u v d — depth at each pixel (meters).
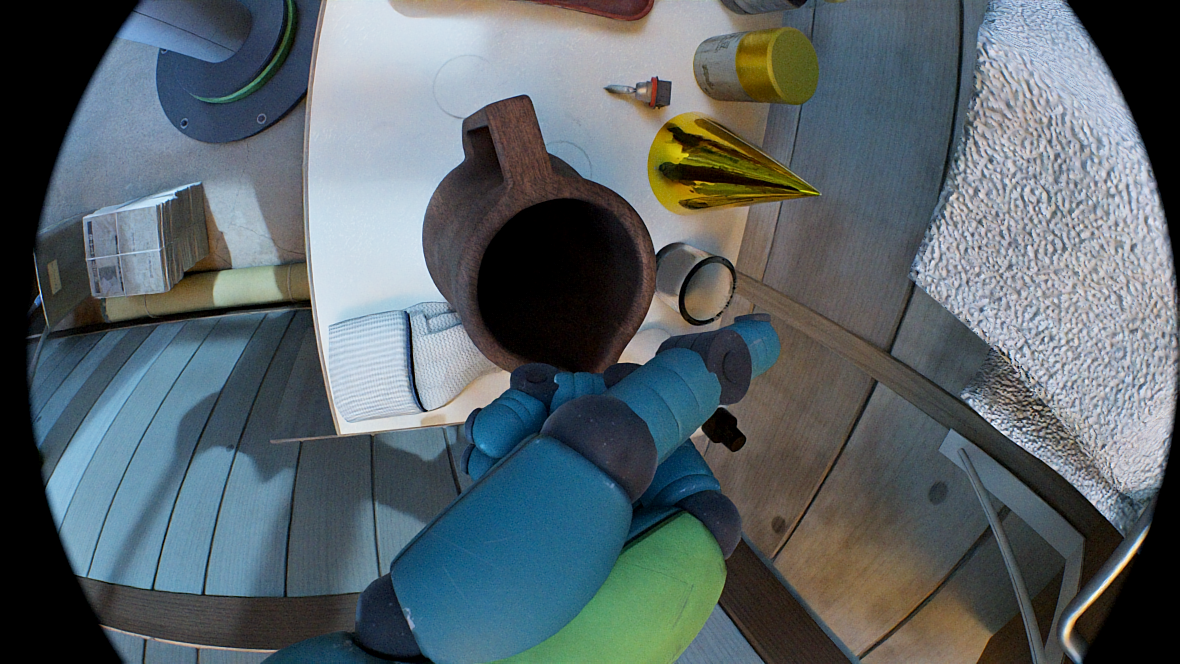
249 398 0.563
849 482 0.360
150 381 0.497
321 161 0.251
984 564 0.213
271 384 0.614
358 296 0.315
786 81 0.276
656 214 0.407
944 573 0.249
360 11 0.206
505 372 0.417
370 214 0.290
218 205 0.716
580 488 0.059
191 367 0.581
